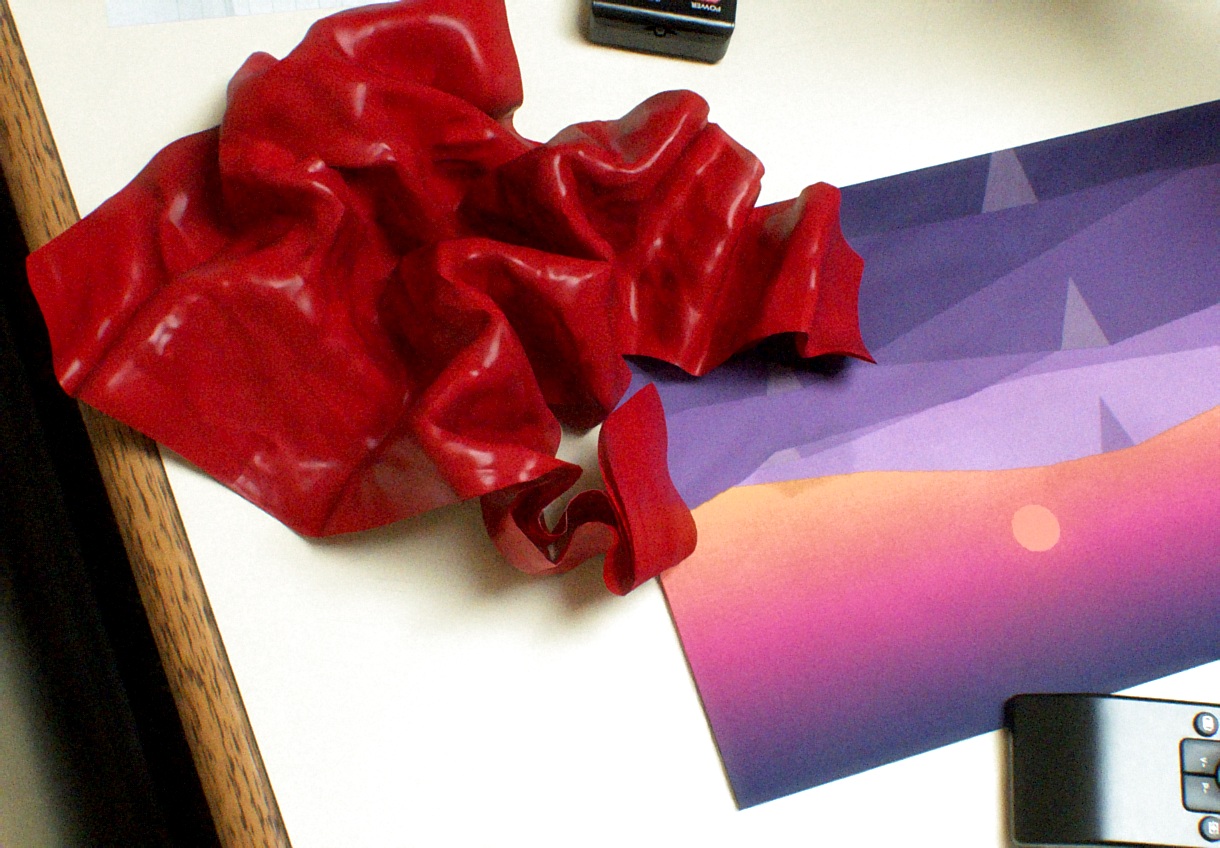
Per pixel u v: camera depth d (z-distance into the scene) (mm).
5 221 1420
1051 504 618
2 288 1398
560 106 658
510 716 569
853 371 628
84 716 994
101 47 644
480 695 570
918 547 605
